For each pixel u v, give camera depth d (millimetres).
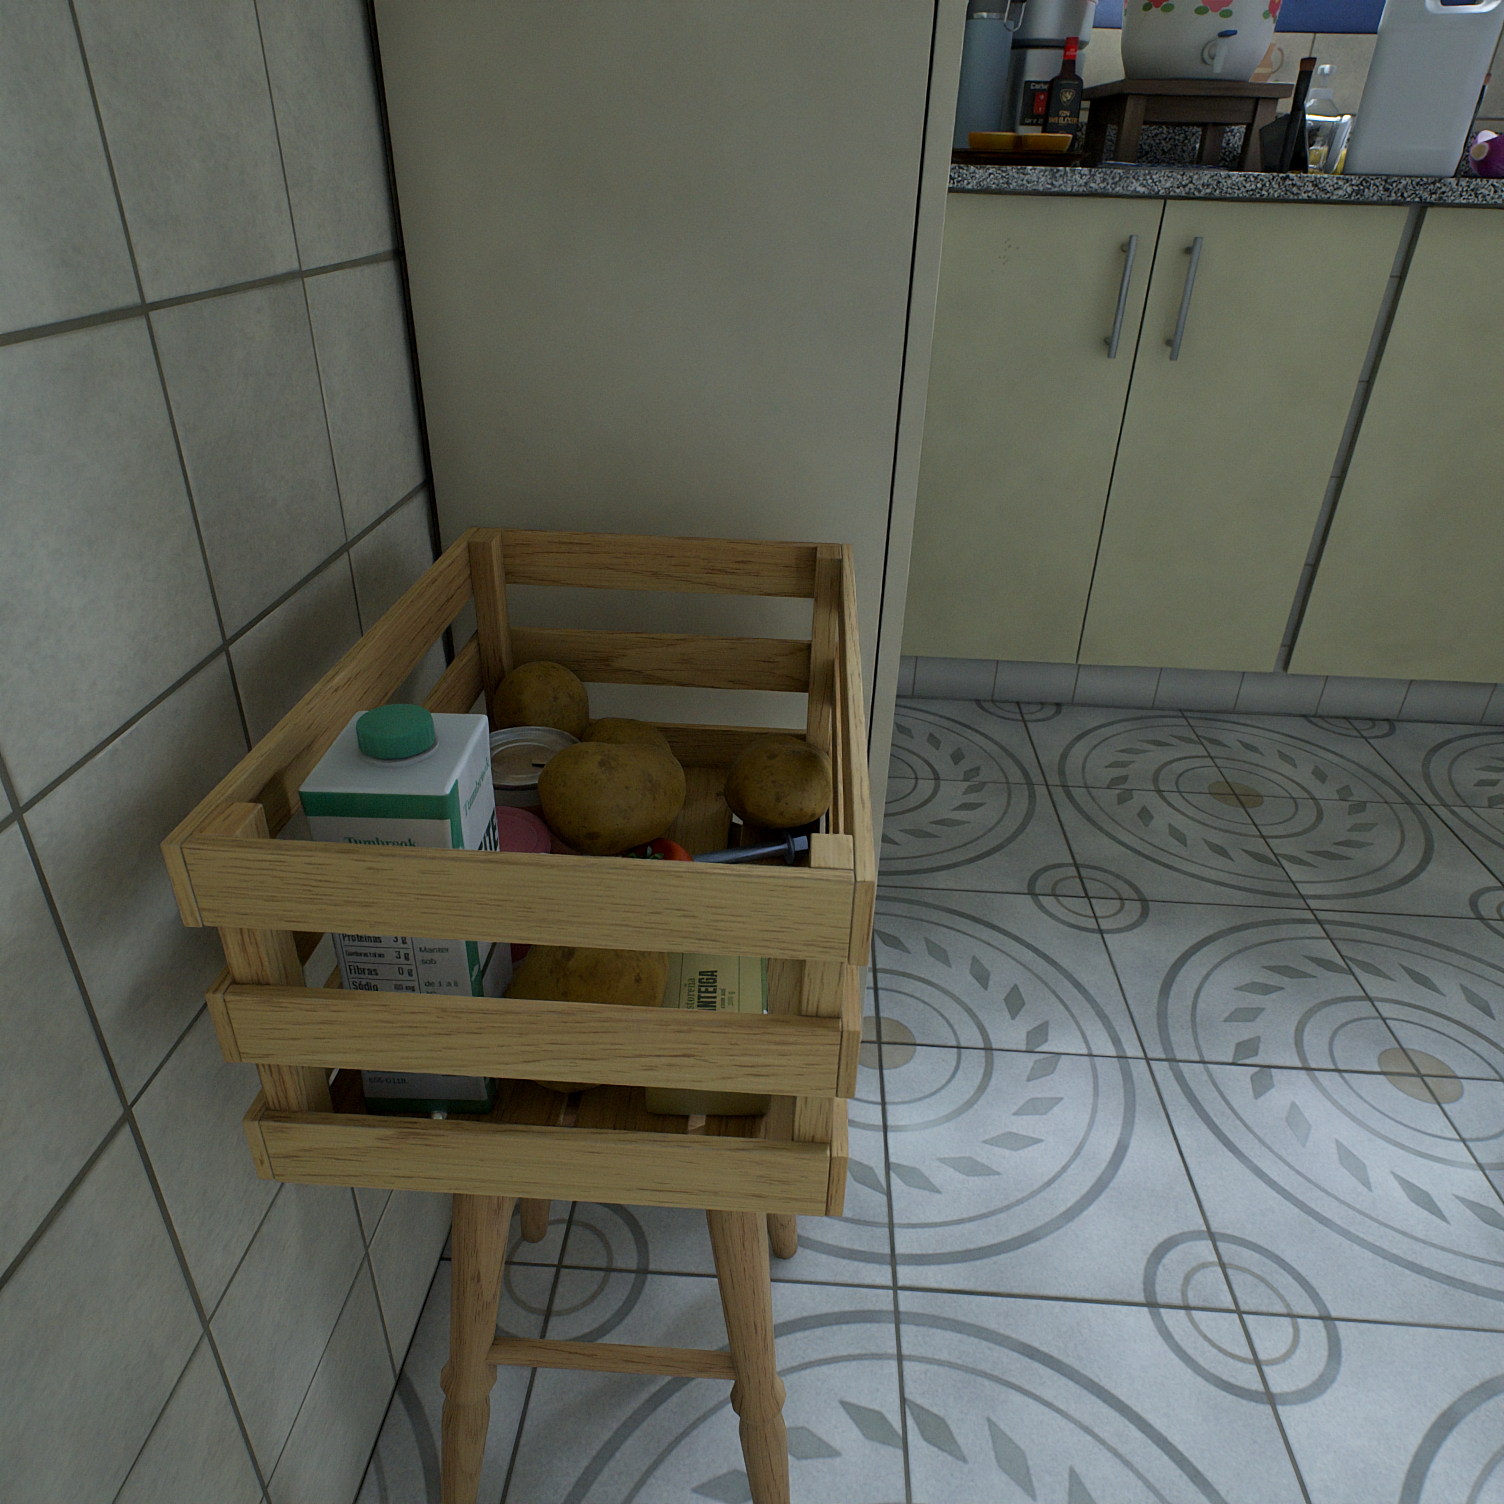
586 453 800
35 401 408
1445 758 1862
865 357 757
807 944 408
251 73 550
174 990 520
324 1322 719
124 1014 482
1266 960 1369
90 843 452
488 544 722
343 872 403
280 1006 438
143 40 463
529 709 728
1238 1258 993
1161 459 1732
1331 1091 1177
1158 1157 1091
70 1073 448
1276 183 1515
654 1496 803
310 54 612
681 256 731
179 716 512
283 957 453
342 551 687
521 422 792
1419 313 1610
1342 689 1965
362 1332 788
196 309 510
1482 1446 854
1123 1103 1152
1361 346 1636
